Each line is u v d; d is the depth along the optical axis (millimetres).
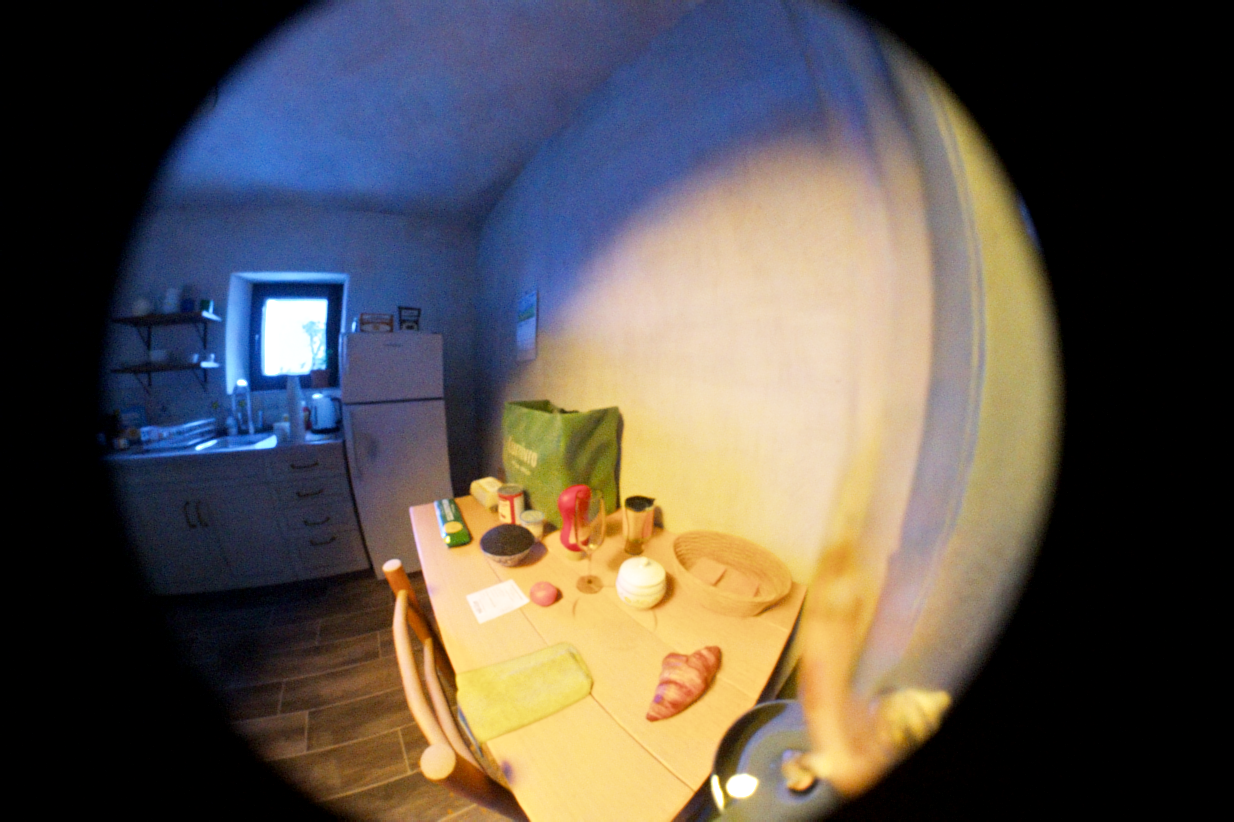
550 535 682
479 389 1976
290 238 1118
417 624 381
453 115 829
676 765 150
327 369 1441
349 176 1030
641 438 765
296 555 907
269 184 812
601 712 228
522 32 486
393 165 1062
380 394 1185
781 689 366
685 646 324
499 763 156
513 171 1301
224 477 700
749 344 508
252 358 1180
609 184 777
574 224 939
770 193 412
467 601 424
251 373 1183
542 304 1165
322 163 855
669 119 552
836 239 338
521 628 374
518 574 519
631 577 417
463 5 351
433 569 503
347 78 478
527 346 1274
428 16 358
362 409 1131
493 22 434
